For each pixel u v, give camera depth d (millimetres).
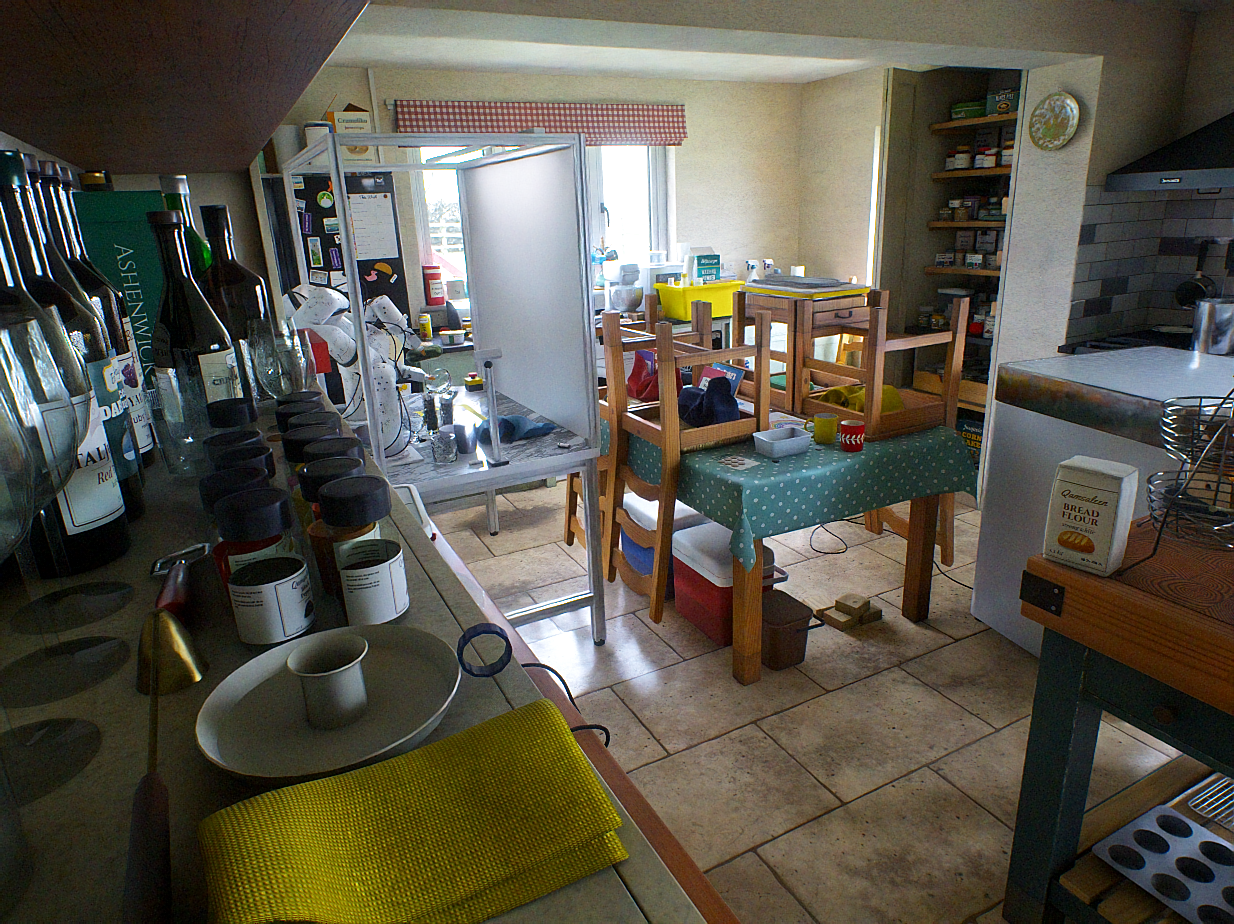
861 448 2578
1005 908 1738
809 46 2617
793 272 5339
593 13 2109
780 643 2663
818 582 3324
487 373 2452
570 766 321
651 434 2702
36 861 305
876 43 2617
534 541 3866
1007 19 2793
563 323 2766
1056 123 3276
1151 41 3180
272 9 362
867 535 3763
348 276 2157
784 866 1914
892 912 1778
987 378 3918
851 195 5180
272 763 350
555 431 2897
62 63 456
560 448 2687
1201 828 1664
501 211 3117
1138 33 3131
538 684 1157
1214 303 2900
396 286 3796
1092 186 3234
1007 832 1985
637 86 4853
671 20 2216
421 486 2415
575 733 1045
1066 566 1443
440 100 4299
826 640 2885
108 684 422
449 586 515
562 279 2704
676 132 4970
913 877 1867
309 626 455
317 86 4053
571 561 3628
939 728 2383
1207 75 3273
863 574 3376
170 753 364
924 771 2208
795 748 2325
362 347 2230
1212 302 3044
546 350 2959
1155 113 3310
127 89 550
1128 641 1339
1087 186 3220
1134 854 1618
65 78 501
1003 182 4173
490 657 431
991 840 1963
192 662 419
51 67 466
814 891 1841
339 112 3740
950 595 3166
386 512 451
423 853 287
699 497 2567
